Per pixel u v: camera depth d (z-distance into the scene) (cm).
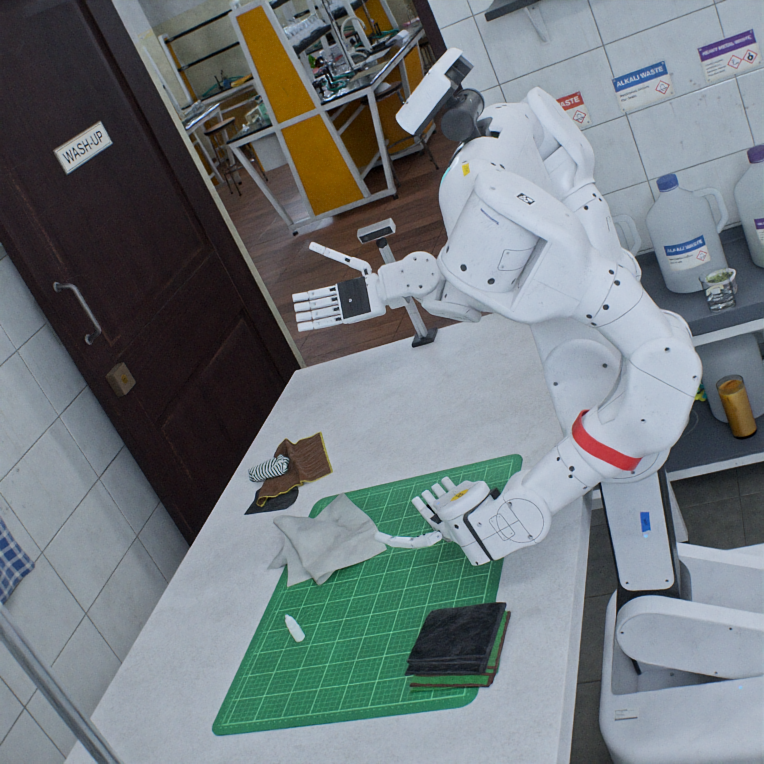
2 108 231.9
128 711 163.2
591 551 276.1
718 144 266.5
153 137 290.7
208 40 1118.0
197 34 1117.0
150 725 157.5
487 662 135.8
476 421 199.8
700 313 248.7
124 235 264.9
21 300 245.4
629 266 162.7
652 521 161.6
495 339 229.6
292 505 201.5
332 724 140.4
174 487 256.4
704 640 167.0
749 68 254.3
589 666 238.8
